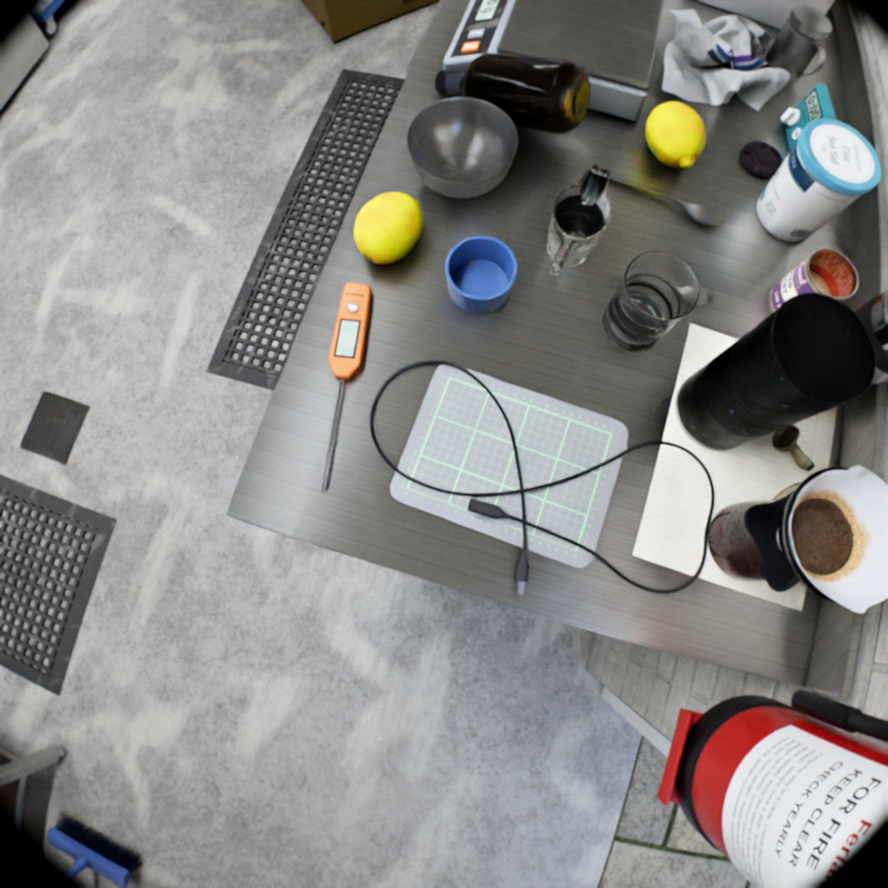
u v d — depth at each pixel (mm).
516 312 632
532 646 1375
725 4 758
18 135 1837
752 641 536
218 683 1353
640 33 660
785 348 506
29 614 1393
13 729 1308
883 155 630
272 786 1288
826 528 443
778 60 712
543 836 1254
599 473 579
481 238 606
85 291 1647
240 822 1263
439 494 575
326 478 584
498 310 632
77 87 1889
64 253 1686
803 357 492
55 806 1255
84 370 1577
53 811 1251
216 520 1461
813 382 486
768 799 324
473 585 554
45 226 1717
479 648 1375
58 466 1502
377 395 603
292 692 1349
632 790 1280
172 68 1892
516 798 1280
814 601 545
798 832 279
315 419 600
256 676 1358
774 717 407
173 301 1632
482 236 606
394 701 1343
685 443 590
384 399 606
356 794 1284
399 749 1313
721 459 585
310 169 1739
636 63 645
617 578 555
